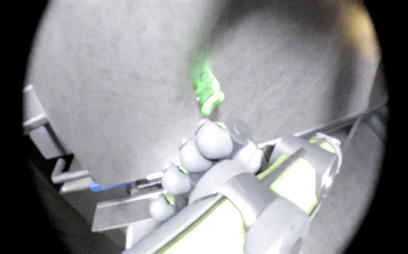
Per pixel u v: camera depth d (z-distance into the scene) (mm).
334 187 451
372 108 196
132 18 89
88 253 2070
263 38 113
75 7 79
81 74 98
